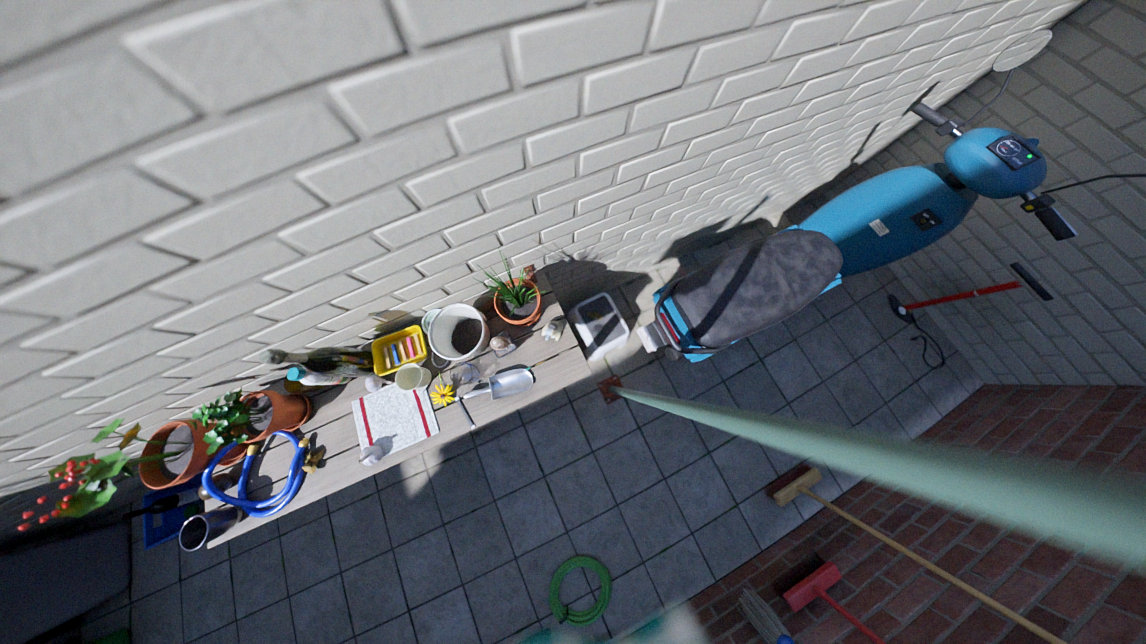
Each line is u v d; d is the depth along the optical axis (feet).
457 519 4.256
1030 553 2.462
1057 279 3.665
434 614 3.824
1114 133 2.862
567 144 1.557
